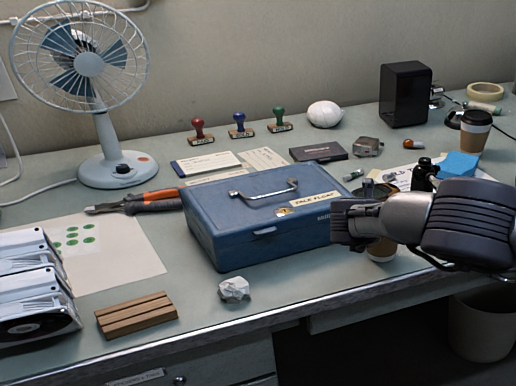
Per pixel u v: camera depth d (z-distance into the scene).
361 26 1.421
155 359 0.880
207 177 1.217
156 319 0.861
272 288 0.945
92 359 0.818
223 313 0.895
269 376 1.033
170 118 1.373
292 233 0.981
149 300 0.885
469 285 1.099
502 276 1.086
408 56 1.531
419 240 0.565
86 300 0.910
